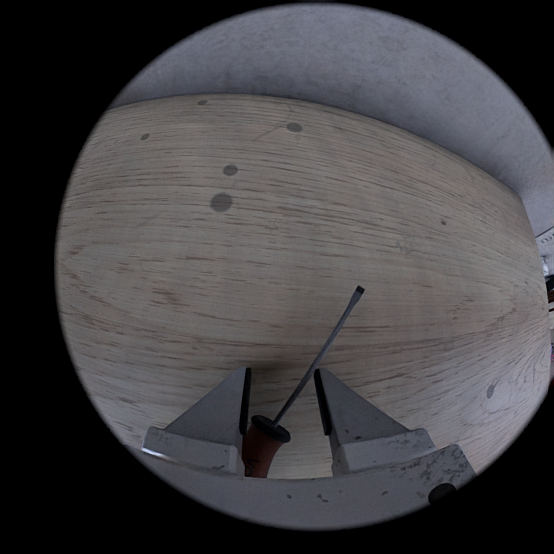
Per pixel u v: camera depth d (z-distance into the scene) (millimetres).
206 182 120
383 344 118
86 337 73
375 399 107
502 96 120
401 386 112
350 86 155
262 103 154
